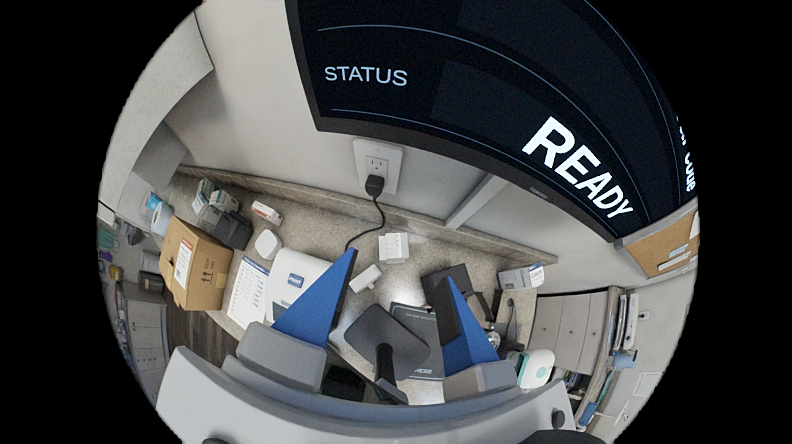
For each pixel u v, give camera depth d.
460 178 0.238
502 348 0.320
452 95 0.071
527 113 0.063
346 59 0.059
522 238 0.352
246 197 0.443
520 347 0.314
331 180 0.333
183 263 0.207
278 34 0.061
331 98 0.087
